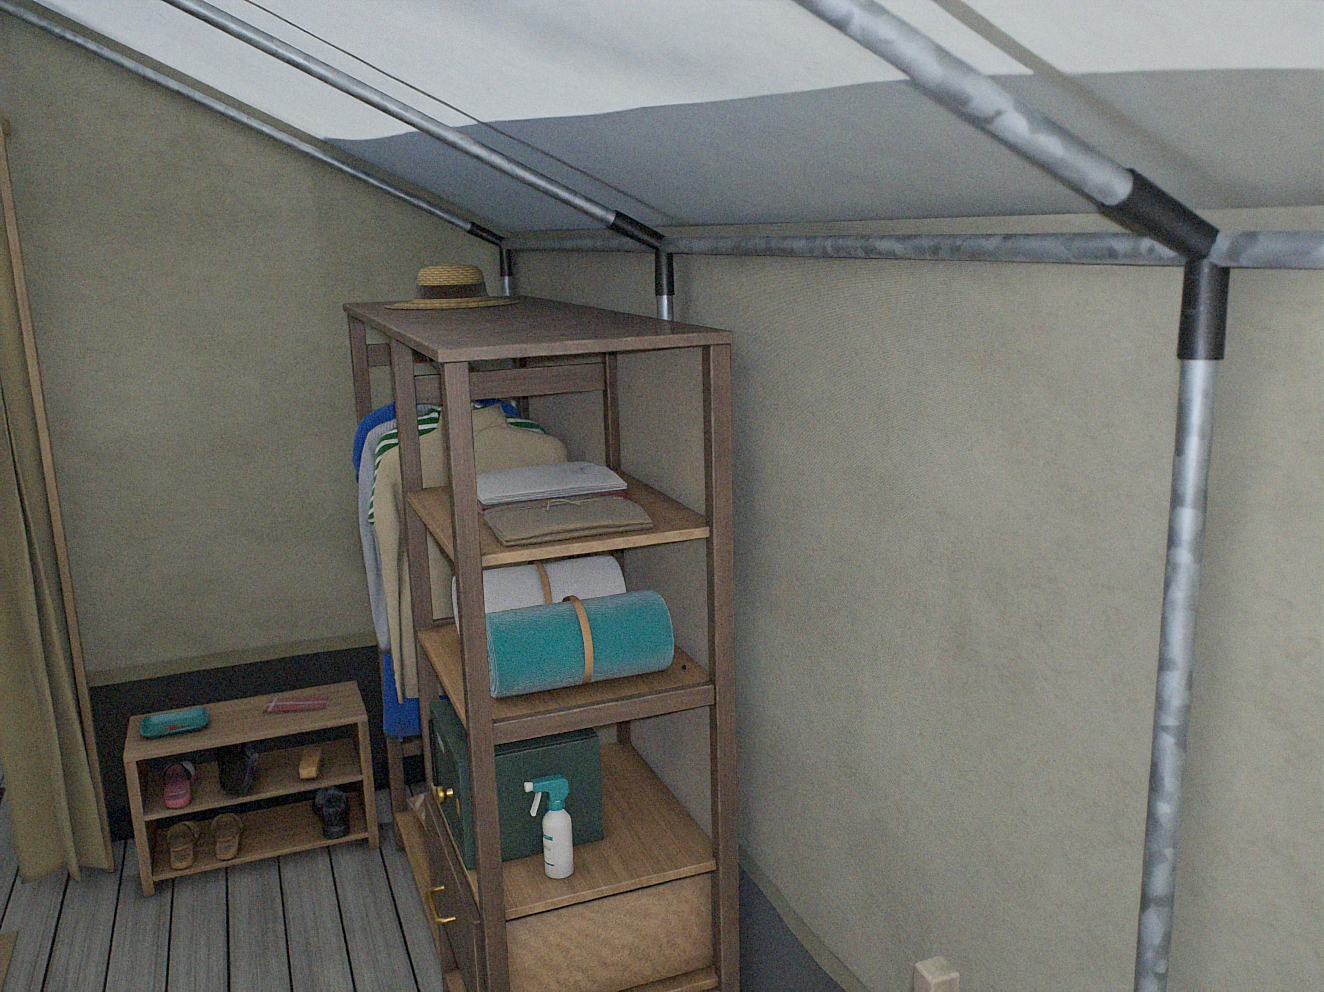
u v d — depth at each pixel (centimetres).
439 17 149.8
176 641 346.5
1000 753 147.5
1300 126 85.7
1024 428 136.2
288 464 347.8
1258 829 110.3
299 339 341.4
